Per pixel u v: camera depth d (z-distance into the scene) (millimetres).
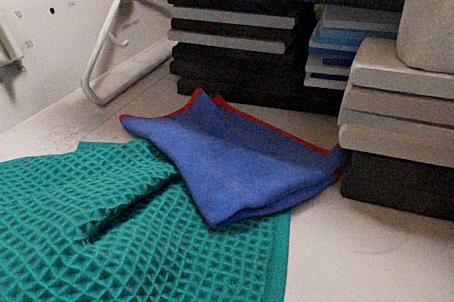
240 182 303
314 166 327
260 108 460
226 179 298
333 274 259
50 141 389
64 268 202
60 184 319
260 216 298
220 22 439
